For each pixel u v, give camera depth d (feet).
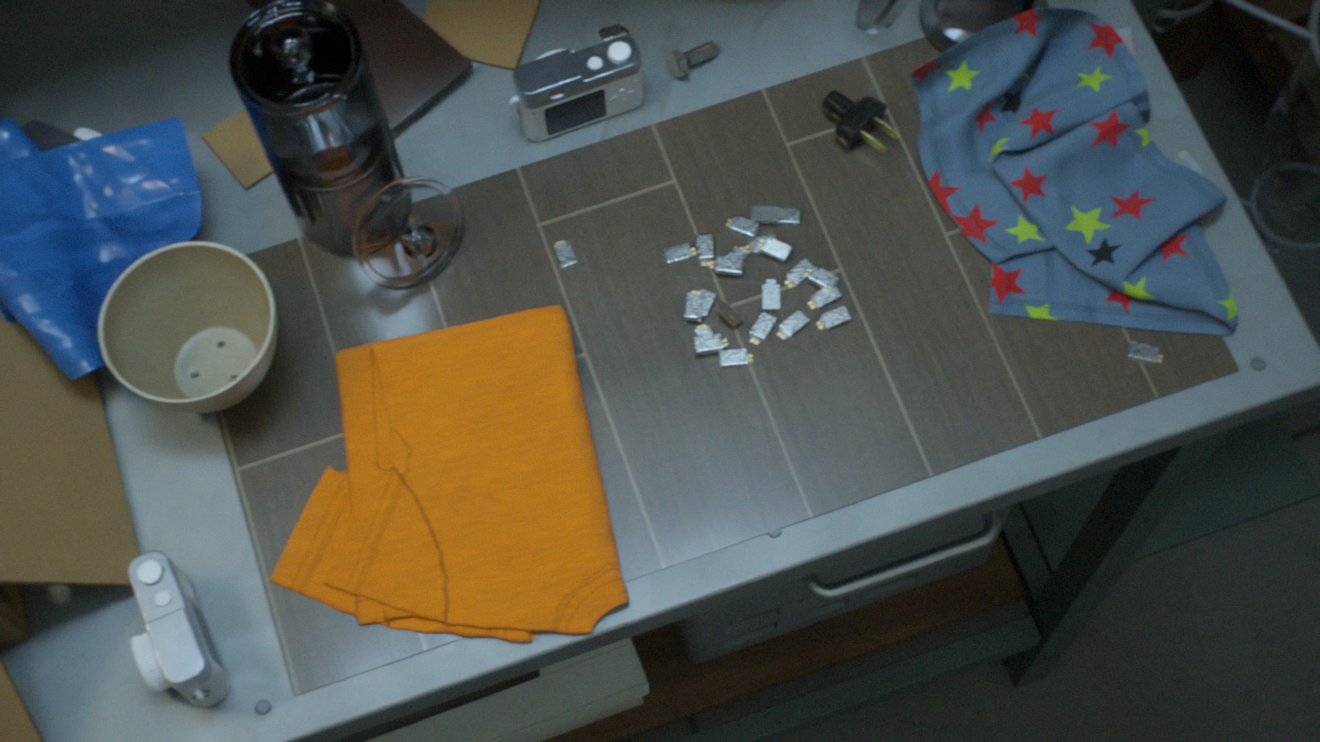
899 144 3.699
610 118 3.754
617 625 3.338
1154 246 3.509
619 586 3.328
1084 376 3.487
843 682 5.477
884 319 3.549
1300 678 6.061
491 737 5.098
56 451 3.379
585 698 5.131
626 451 3.463
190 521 3.447
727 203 3.662
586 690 5.140
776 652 5.454
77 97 3.824
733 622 5.120
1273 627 6.131
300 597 3.376
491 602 3.329
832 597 3.619
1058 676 6.095
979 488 3.412
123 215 3.549
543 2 3.871
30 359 3.446
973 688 6.090
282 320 3.599
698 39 3.820
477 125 3.760
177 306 3.525
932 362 3.510
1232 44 7.022
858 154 3.694
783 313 3.563
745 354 3.517
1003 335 3.526
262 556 3.410
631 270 3.612
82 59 3.860
